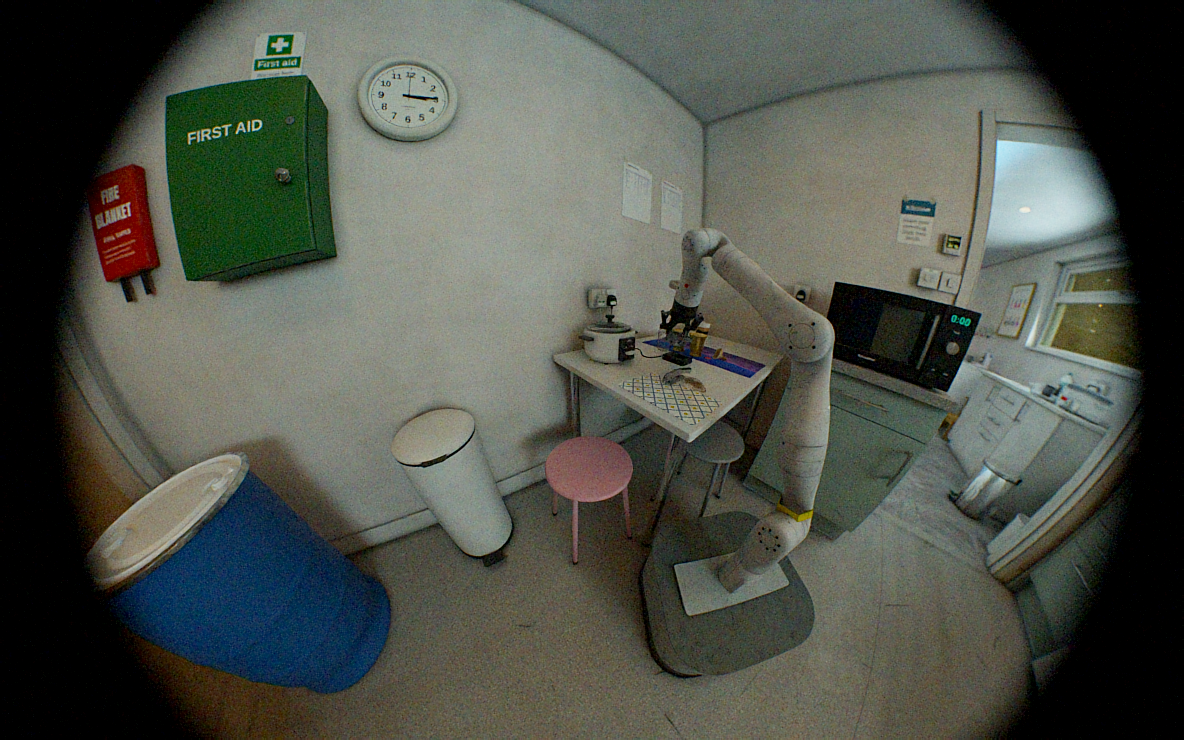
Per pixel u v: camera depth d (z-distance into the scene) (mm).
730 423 1534
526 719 282
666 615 413
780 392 1195
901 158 346
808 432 297
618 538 892
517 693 345
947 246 332
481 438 915
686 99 774
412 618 477
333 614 268
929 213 351
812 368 319
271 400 362
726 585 447
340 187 328
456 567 700
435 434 569
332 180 306
